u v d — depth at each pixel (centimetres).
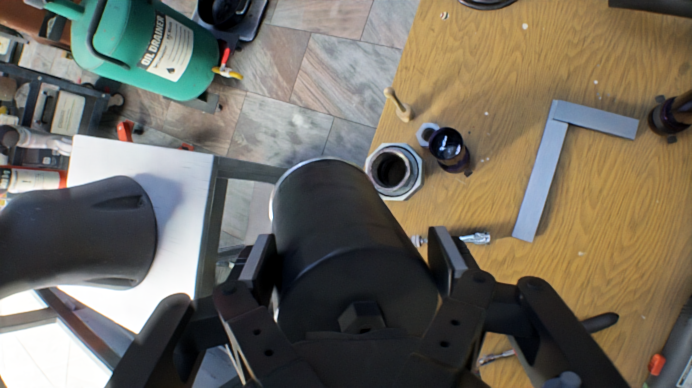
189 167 62.0
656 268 35.6
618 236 37.4
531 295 11.1
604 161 38.4
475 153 43.7
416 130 46.5
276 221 19.7
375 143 48.4
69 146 159.6
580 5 40.1
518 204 41.6
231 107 170.3
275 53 163.2
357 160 145.3
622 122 37.0
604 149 38.5
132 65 121.0
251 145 164.6
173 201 63.0
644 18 37.3
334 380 8.6
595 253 38.2
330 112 151.1
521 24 42.5
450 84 45.3
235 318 10.1
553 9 41.2
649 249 36.1
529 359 10.9
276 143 159.8
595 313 37.7
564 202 39.7
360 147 145.2
